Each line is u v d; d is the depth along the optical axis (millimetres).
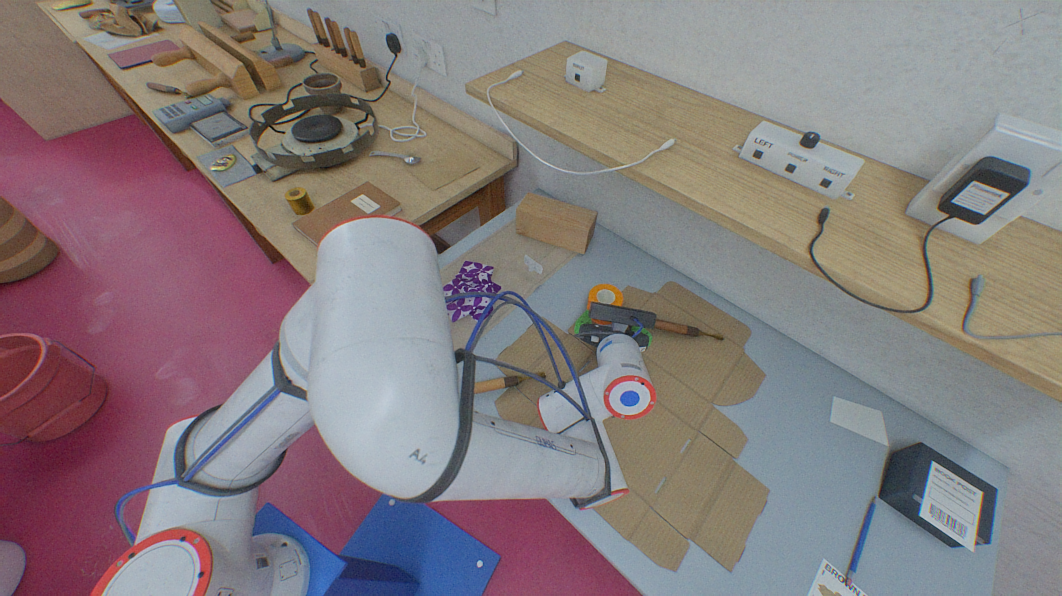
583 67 706
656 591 629
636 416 609
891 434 800
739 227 528
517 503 1409
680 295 999
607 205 1092
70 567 1251
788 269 840
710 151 624
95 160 2525
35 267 1942
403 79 1369
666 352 895
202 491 464
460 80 1204
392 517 1357
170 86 1356
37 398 1364
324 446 1504
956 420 786
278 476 1434
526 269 1036
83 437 1492
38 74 2459
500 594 1249
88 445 1475
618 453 755
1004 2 461
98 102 2712
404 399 277
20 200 2273
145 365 1679
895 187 583
